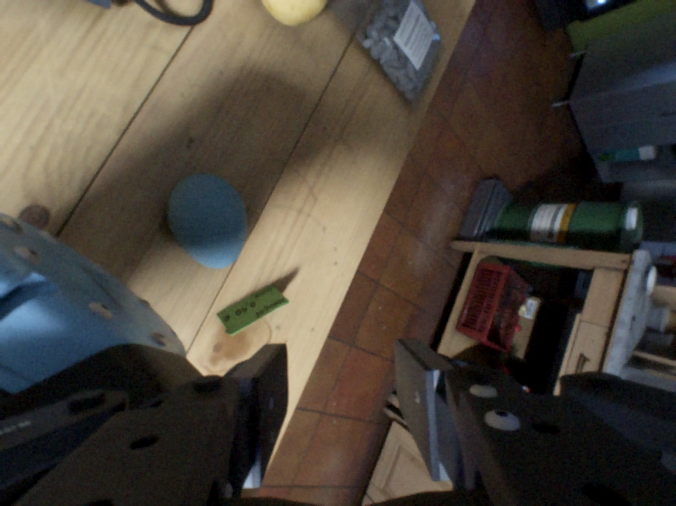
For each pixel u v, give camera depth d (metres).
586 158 3.041
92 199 0.229
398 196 1.574
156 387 0.077
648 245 2.604
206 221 0.222
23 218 0.209
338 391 1.476
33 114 0.206
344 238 0.369
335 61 0.337
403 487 1.407
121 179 0.238
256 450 0.064
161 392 0.076
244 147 0.289
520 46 2.106
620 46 2.270
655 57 2.057
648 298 1.255
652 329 1.378
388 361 1.661
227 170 0.283
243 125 0.287
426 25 0.372
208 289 0.284
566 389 0.052
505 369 1.905
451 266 1.907
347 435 1.541
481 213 1.873
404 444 1.490
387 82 0.382
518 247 1.540
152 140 0.247
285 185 0.317
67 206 0.221
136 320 0.110
